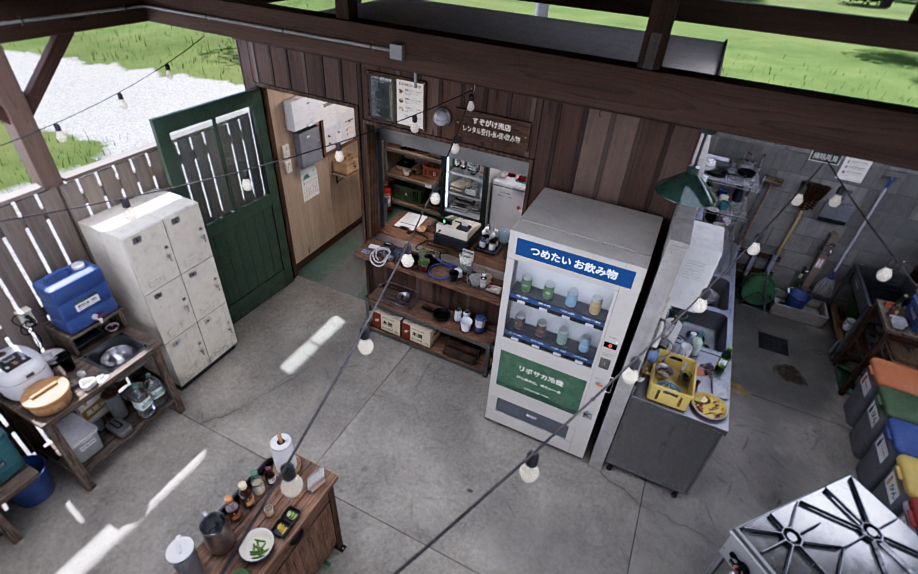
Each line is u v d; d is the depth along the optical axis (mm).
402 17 4754
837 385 4600
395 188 6711
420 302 4596
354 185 6049
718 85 2152
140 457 3622
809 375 4683
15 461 3027
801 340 5079
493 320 4406
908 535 2527
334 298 5194
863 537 2480
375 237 4517
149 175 3727
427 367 4489
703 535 3395
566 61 2372
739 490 3682
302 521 2543
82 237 3423
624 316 2924
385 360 4529
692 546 3330
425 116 3619
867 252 4986
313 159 5095
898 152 2001
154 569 3032
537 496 3554
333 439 3834
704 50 4308
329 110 5188
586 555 3244
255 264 4800
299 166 5007
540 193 3360
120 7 3215
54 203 3200
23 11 2787
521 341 3396
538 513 3453
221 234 4319
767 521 2544
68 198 3267
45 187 3144
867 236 4913
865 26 4198
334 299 5181
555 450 3868
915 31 4082
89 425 3407
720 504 3584
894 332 4023
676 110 2274
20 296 3184
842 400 4454
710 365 3516
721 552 2644
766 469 3839
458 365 4531
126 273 3435
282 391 4179
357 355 4559
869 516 2598
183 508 3341
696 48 4358
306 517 2562
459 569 3131
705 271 2984
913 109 1960
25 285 3191
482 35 4283
